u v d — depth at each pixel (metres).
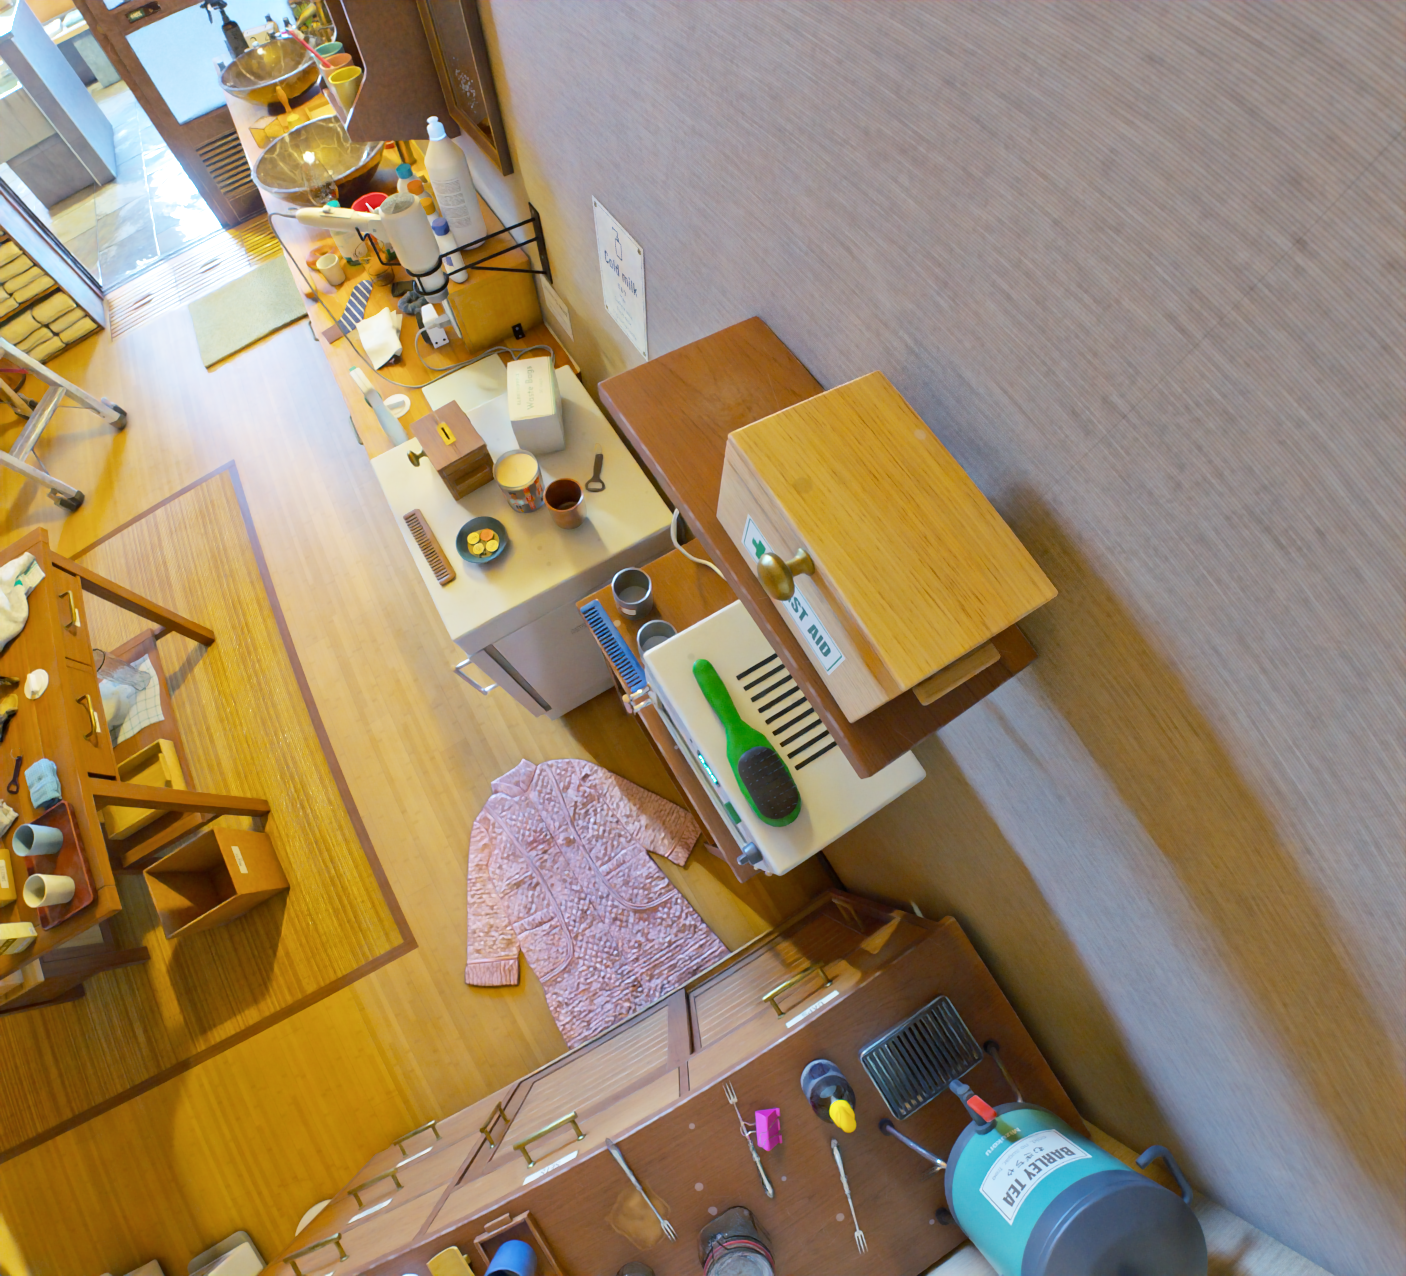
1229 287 0.220
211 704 1.843
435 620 1.940
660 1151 0.782
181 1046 1.500
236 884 1.426
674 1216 0.751
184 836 1.554
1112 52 0.205
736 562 0.493
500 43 0.740
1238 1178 0.495
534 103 0.761
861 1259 0.726
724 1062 0.893
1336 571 0.234
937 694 0.389
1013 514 0.422
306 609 1.953
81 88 2.790
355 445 2.170
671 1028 1.226
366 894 1.663
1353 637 0.238
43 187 2.737
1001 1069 0.765
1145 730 0.399
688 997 1.462
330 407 2.232
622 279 0.837
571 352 1.314
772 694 0.704
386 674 1.881
